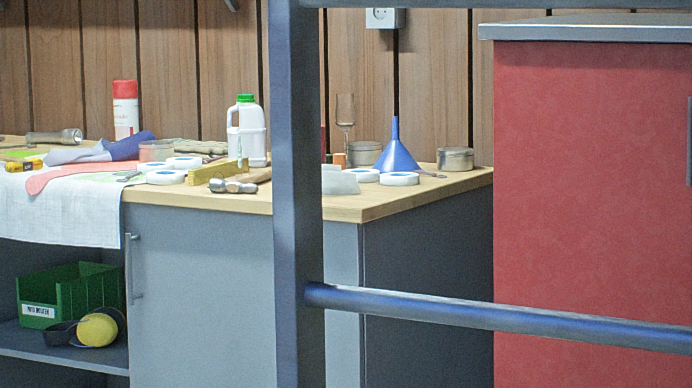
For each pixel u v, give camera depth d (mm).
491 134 3480
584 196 2804
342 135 3698
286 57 1316
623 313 2795
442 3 1245
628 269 2778
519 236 2888
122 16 4016
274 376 3098
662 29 2657
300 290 1353
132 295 3227
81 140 3975
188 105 3942
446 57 3516
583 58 2766
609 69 2742
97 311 3572
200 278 3166
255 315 3102
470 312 1270
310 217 1359
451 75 3516
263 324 3095
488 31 2839
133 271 3263
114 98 3867
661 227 2732
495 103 2875
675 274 2730
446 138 3547
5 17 4243
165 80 3971
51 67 4180
